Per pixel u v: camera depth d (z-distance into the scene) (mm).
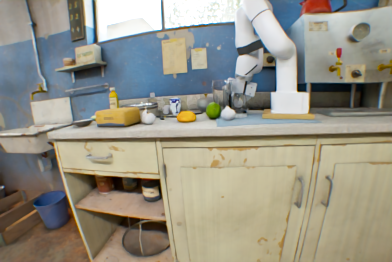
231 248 682
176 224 698
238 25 715
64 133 660
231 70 1040
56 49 1186
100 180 877
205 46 1031
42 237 1156
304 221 609
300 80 779
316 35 675
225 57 1028
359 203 555
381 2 808
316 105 980
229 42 1004
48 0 1109
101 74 1173
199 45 1035
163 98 1121
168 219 698
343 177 545
